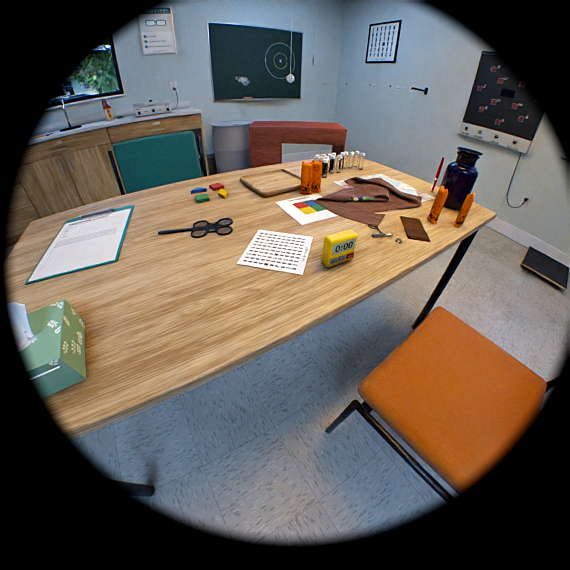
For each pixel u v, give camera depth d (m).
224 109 2.684
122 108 2.087
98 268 0.448
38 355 0.223
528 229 1.861
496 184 2.000
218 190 0.784
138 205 0.692
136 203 0.704
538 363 0.987
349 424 0.837
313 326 0.380
